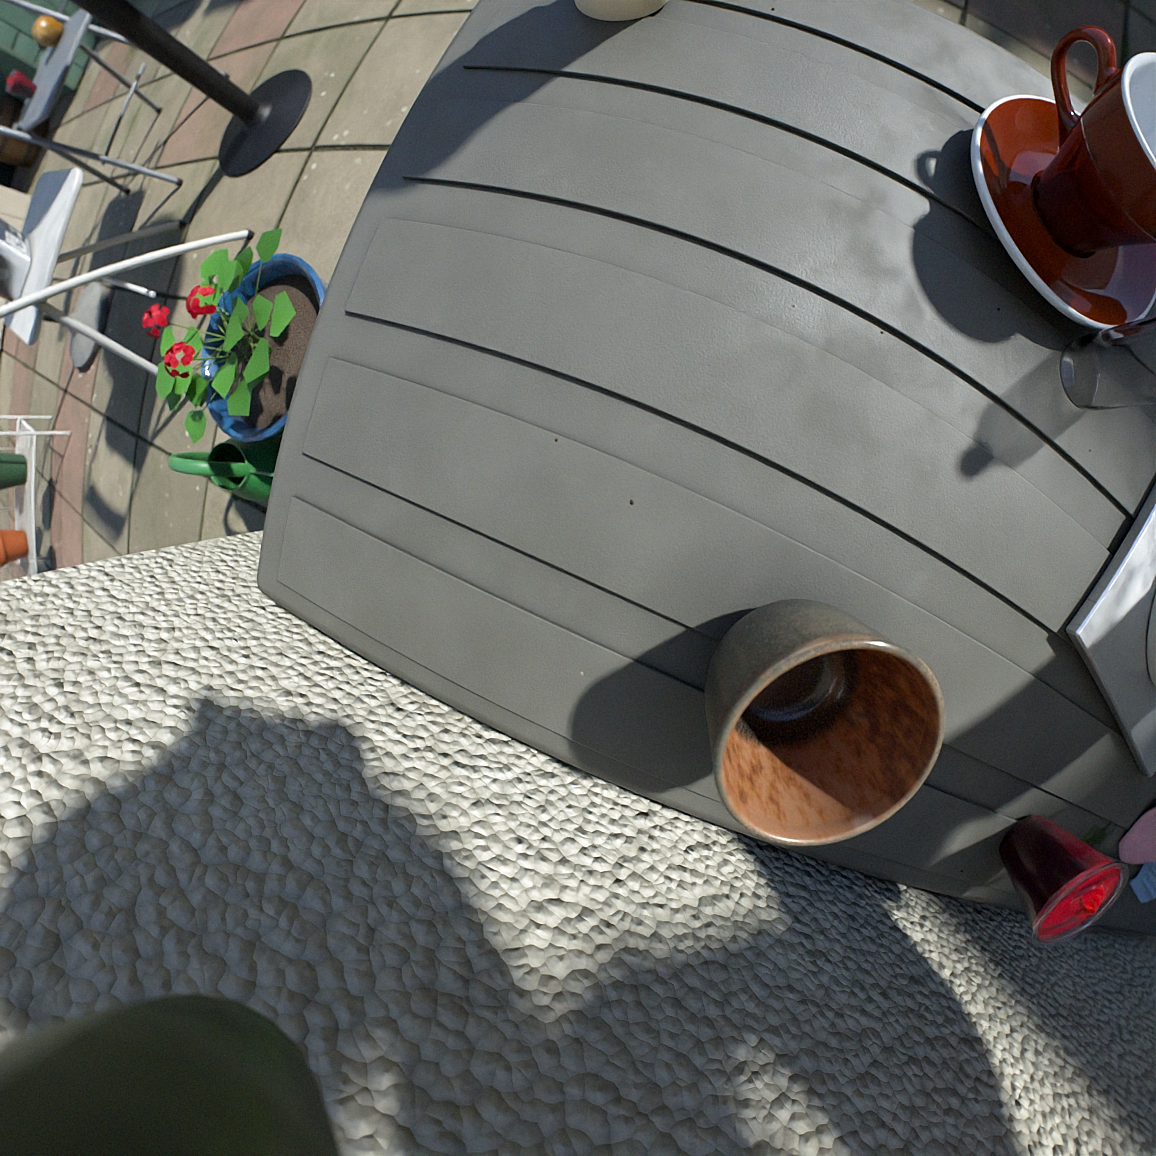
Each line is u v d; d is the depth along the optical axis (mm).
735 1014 140
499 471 208
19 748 104
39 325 450
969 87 102
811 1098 99
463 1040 106
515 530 212
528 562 218
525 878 187
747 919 198
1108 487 136
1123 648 139
